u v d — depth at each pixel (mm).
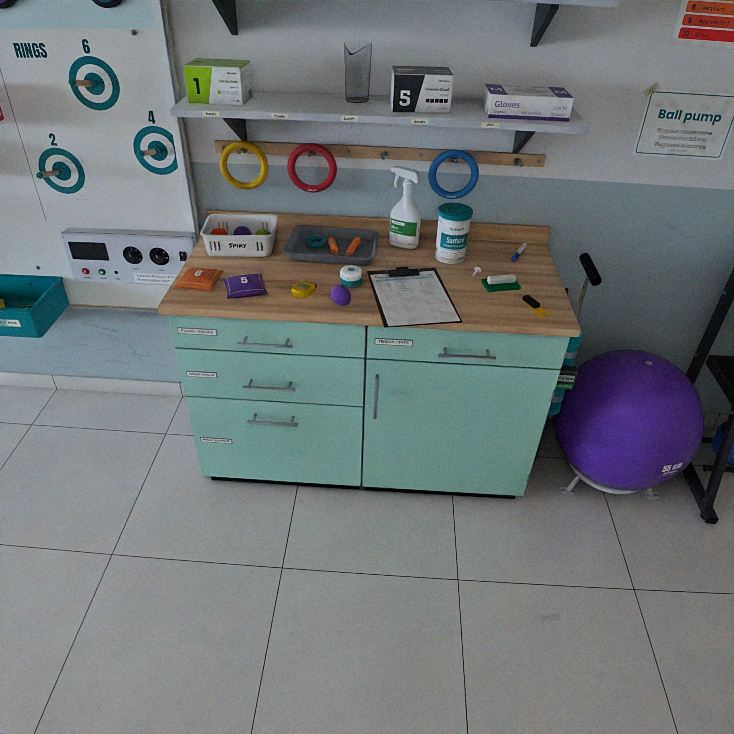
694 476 2327
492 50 1754
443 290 1827
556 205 2042
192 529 2134
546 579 2006
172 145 1951
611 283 2215
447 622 1878
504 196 2035
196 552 2059
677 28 1679
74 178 2042
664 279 2190
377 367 1846
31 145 1976
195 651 1783
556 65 1768
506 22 1705
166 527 2137
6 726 1591
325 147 1955
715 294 2214
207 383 1931
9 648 1765
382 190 2050
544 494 2299
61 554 2033
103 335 2519
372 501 2255
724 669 1763
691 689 1716
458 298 1802
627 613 1910
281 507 2222
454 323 1700
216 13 1736
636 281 2203
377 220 2101
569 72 1777
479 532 2153
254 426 2040
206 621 1860
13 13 1722
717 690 1713
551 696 1700
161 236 2106
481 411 1933
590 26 1695
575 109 1842
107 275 2208
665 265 2154
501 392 1878
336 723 1633
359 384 1894
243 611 1891
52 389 2715
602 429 1995
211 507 2214
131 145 1959
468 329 1709
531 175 1983
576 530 2167
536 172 1975
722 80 1757
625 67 1756
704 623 1883
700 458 2465
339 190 2059
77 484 2280
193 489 2278
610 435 1982
